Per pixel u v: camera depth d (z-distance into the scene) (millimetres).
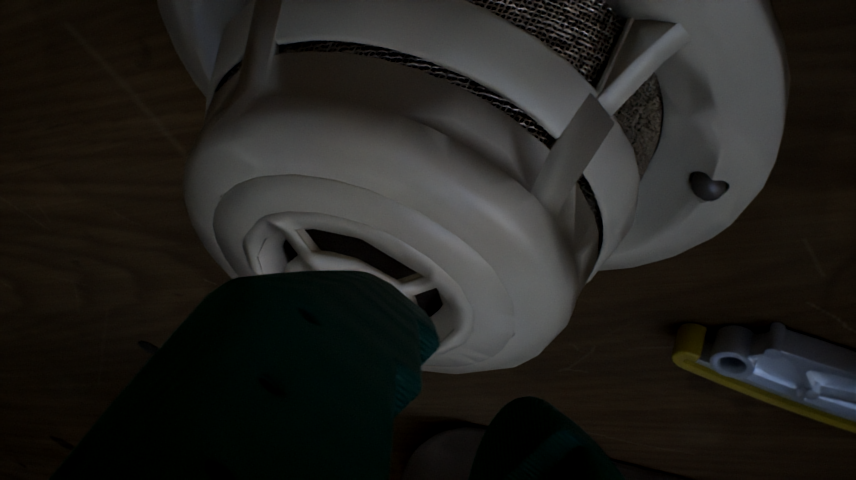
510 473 89
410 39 172
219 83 207
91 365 458
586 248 185
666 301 287
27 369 490
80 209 354
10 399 533
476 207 168
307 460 56
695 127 199
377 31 173
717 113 191
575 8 193
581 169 178
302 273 74
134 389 55
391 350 74
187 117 293
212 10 217
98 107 304
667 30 178
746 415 318
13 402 535
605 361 320
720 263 267
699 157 204
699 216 216
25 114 319
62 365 470
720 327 288
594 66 182
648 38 180
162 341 413
